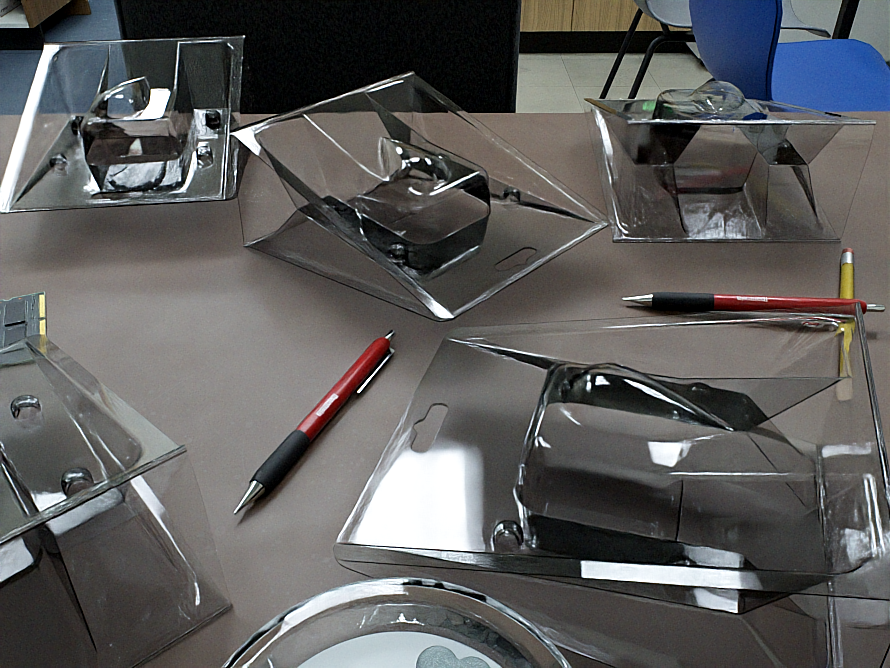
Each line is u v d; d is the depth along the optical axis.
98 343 0.436
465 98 0.853
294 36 0.836
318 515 0.340
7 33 3.166
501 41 0.824
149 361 0.423
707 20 1.466
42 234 0.531
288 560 0.321
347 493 0.349
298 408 0.394
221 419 0.387
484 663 0.187
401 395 0.401
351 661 0.196
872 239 0.526
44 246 0.519
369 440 0.376
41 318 0.452
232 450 0.370
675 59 3.116
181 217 0.550
